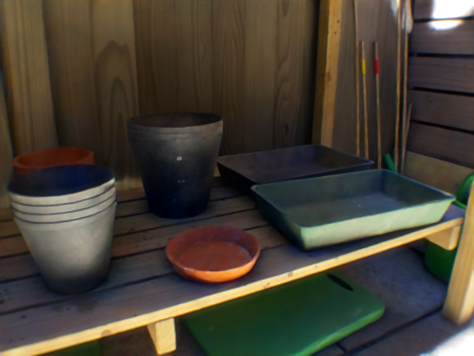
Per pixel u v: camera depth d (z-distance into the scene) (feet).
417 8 3.731
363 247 1.936
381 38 3.795
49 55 2.474
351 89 3.807
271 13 3.127
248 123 3.358
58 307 1.437
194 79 2.995
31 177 1.575
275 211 2.053
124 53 2.682
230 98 3.191
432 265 3.045
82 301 1.480
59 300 1.497
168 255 1.679
